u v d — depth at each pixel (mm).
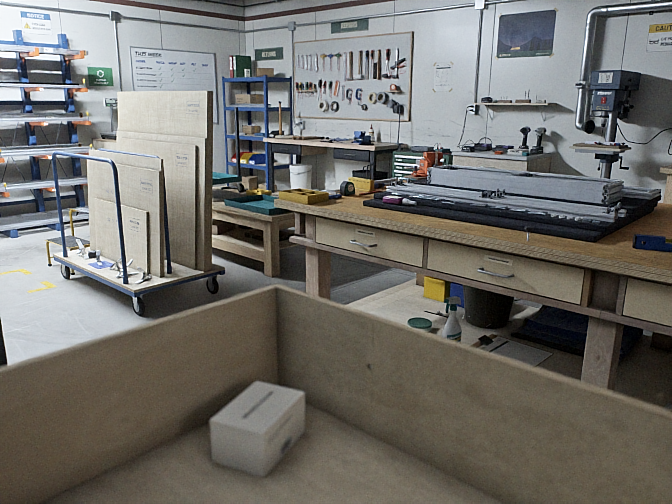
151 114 4165
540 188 2401
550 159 5335
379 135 6676
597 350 1879
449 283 3259
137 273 3845
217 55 7676
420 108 6224
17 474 616
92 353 655
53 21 6093
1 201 6035
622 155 4924
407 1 6084
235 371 825
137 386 708
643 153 4809
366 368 758
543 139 5366
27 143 6104
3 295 4020
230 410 721
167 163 4030
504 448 633
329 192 2874
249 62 7725
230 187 5670
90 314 3677
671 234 2046
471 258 2096
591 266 1754
